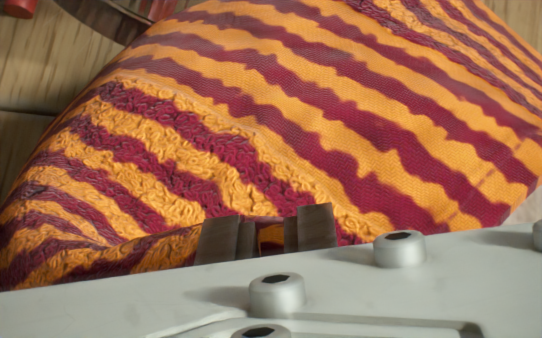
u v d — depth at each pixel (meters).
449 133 0.276
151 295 0.130
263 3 0.310
